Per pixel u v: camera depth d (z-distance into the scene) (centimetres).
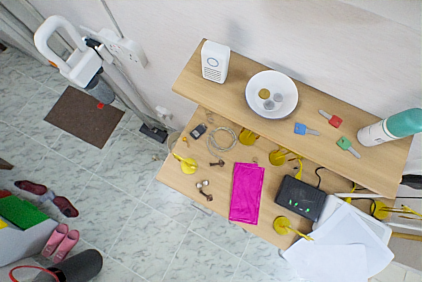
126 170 154.0
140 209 147.2
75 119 163.1
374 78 32.8
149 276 136.9
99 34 61.7
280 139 38.6
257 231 64.5
